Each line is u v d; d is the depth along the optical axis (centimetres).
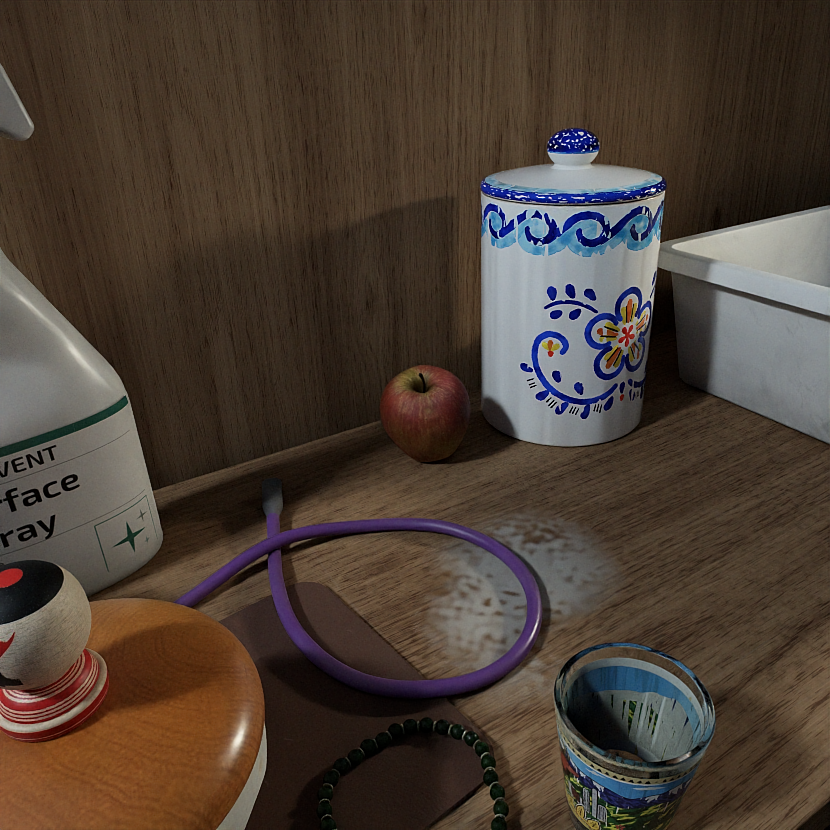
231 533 42.1
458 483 45.9
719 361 53.3
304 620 34.9
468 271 55.8
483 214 47.1
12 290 31.2
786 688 30.2
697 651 32.3
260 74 42.4
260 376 49.9
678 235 66.8
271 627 34.6
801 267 63.3
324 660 31.6
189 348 46.5
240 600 36.8
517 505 43.4
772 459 46.7
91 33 37.2
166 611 24.9
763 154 68.9
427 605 35.9
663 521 41.2
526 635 32.7
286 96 43.7
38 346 32.5
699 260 50.2
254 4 40.8
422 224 52.1
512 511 42.9
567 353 46.1
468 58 49.0
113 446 35.8
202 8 39.5
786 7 63.2
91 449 34.8
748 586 36.0
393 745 28.3
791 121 69.3
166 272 43.9
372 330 53.2
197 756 19.8
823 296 42.9
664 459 47.3
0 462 32.1
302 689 31.1
